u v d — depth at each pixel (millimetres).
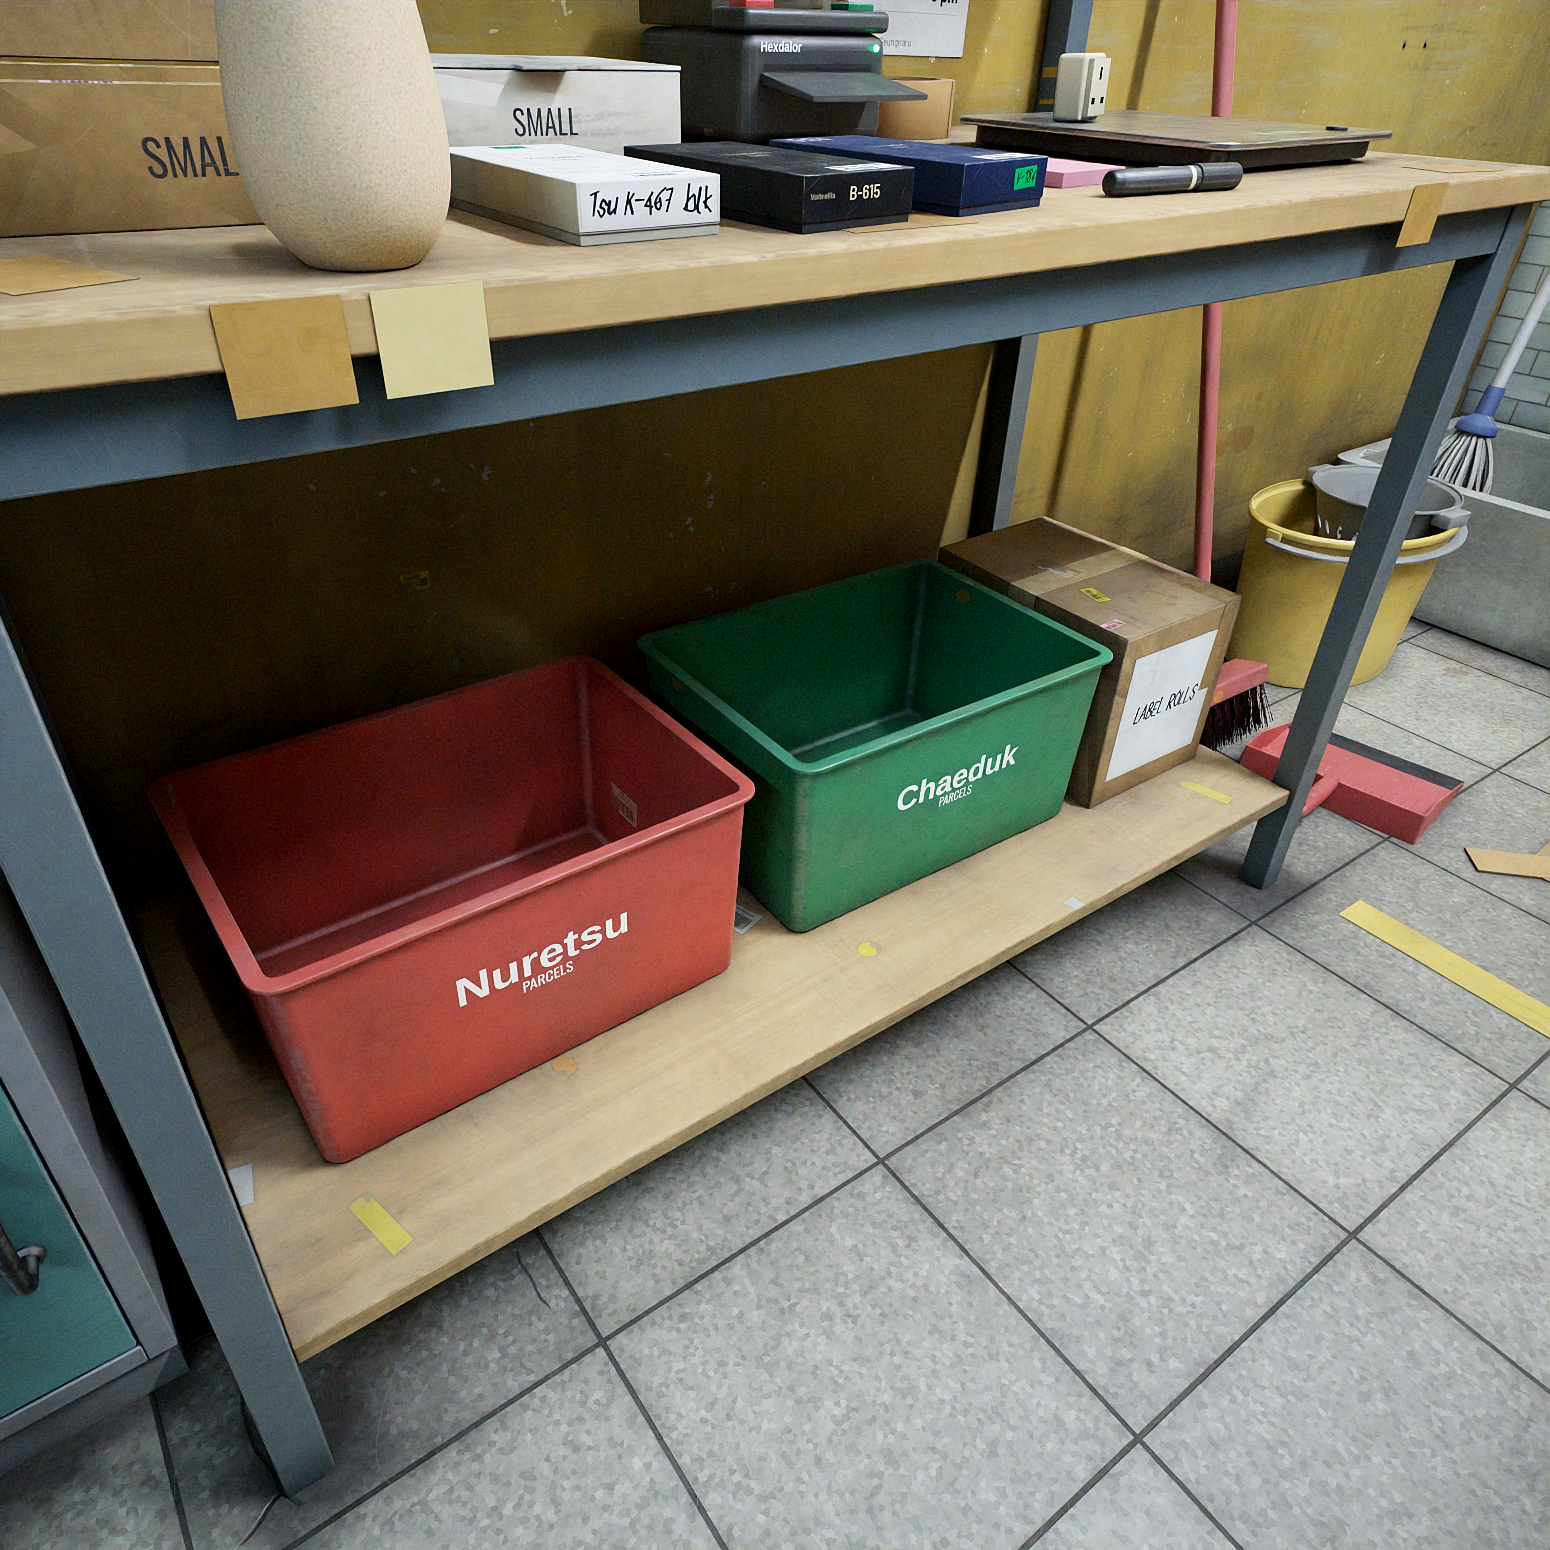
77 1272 759
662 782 1052
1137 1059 1167
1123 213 693
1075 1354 907
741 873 1141
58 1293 758
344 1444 837
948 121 1111
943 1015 1211
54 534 933
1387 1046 1194
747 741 1029
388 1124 866
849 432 1392
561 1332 910
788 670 1290
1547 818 1553
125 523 960
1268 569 1766
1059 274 689
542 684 1100
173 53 633
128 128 517
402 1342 901
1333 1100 1131
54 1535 787
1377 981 1275
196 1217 634
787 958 1064
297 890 1034
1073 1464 839
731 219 633
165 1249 963
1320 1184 1048
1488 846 1496
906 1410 867
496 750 1101
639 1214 1000
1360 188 824
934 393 1446
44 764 470
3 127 491
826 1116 1095
